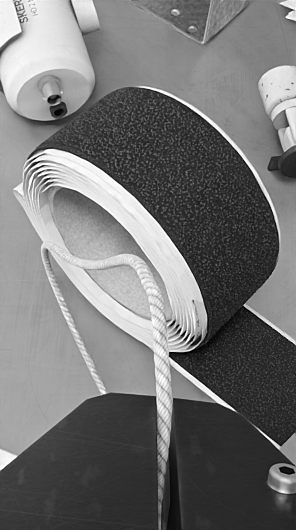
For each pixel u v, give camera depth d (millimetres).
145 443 141
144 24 510
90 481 125
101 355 389
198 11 518
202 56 499
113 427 146
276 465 132
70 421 147
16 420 368
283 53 507
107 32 504
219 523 117
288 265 424
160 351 162
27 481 123
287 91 436
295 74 444
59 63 416
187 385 384
